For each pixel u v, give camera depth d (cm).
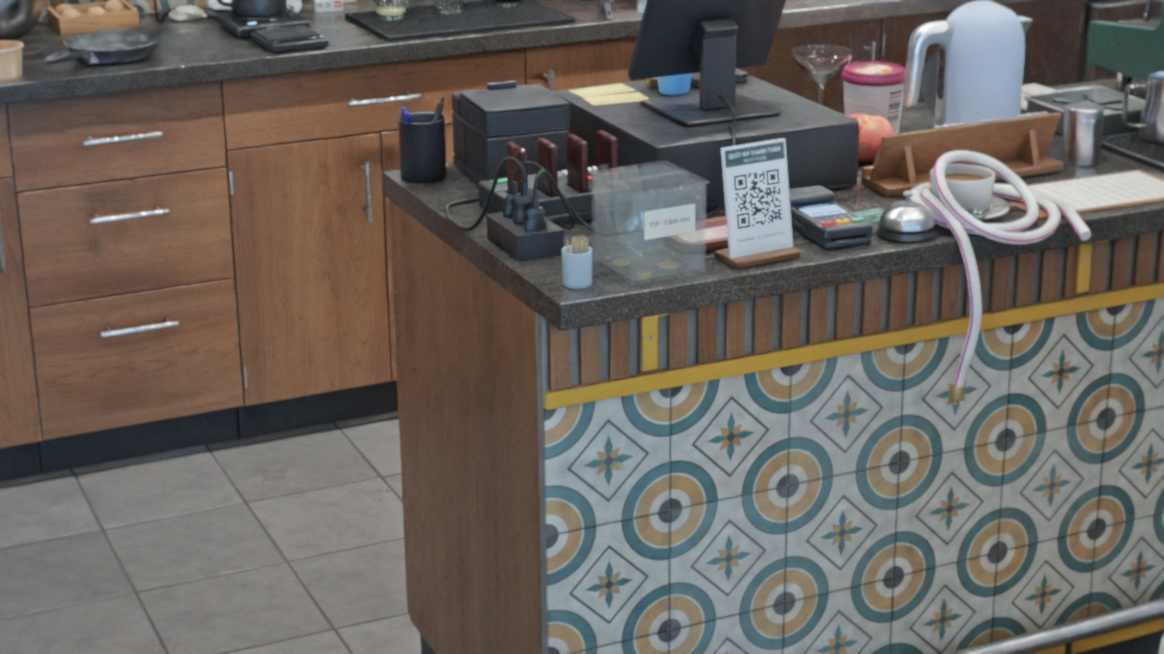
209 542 409.5
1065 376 320.2
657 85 338.9
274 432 463.0
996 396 315.4
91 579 394.4
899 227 293.2
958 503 319.0
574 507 288.6
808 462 303.8
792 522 306.1
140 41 432.0
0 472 437.9
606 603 296.2
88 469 444.1
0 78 406.6
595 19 458.0
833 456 305.5
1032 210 301.7
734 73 320.8
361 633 373.3
